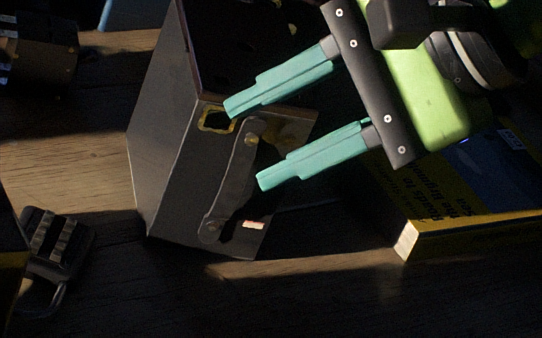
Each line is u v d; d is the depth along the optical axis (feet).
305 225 2.990
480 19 2.054
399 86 2.130
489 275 3.089
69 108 3.030
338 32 2.162
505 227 3.148
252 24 2.767
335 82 3.562
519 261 3.181
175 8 2.758
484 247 3.158
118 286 2.605
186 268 2.722
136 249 2.715
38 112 2.975
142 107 2.903
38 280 2.527
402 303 2.886
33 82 2.984
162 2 3.394
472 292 3.011
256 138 2.555
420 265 3.024
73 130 2.967
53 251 2.529
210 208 2.692
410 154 2.140
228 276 2.750
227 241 2.763
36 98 3.015
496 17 2.043
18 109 2.957
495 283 3.072
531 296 3.081
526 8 2.019
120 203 2.817
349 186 3.160
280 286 2.784
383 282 2.922
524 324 2.983
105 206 2.791
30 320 2.414
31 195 2.734
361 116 3.467
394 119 2.142
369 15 1.915
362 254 2.978
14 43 2.937
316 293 2.808
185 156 2.587
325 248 2.947
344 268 2.913
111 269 2.638
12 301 2.081
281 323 2.690
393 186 3.075
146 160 2.801
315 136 3.308
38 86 2.994
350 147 2.217
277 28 2.792
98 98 3.103
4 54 3.052
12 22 2.962
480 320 2.937
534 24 2.026
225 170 2.631
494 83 2.075
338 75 3.599
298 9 2.953
